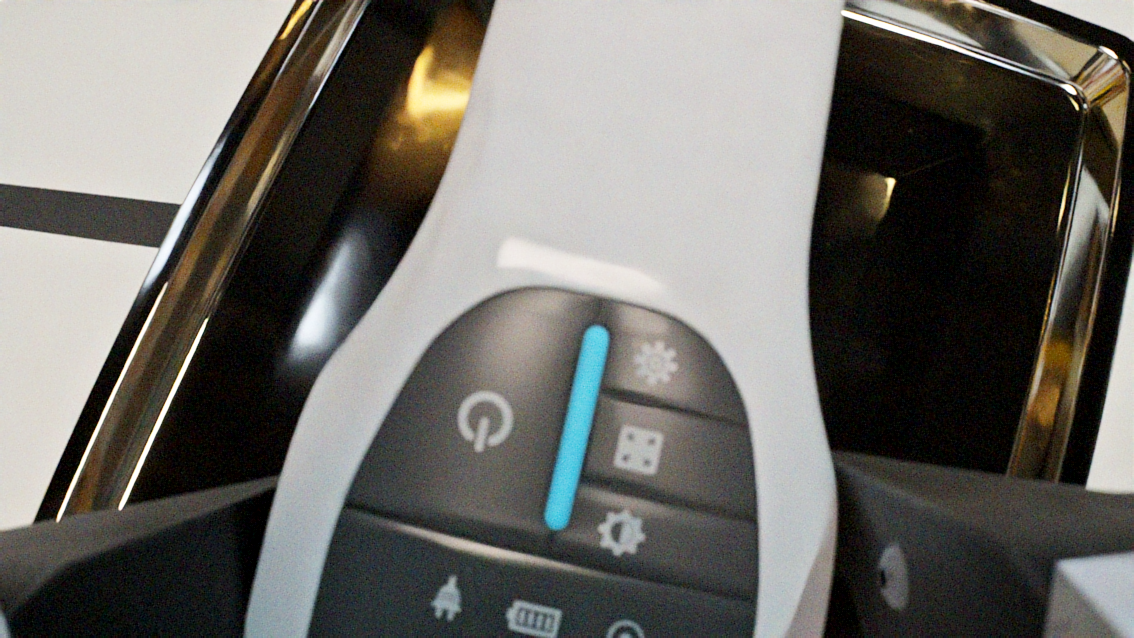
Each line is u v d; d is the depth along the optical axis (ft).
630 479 0.282
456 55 0.930
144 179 0.935
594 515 0.282
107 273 0.904
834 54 0.316
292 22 0.904
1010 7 0.827
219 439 0.833
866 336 0.793
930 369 0.785
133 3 1.015
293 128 0.920
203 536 0.270
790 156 0.295
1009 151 0.840
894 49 0.887
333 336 0.847
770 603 0.277
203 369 0.857
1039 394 0.755
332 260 0.876
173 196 0.924
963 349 0.787
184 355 0.859
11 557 0.201
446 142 0.895
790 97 0.297
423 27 0.951
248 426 0.834
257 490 0.321
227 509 0.289
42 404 0.867
